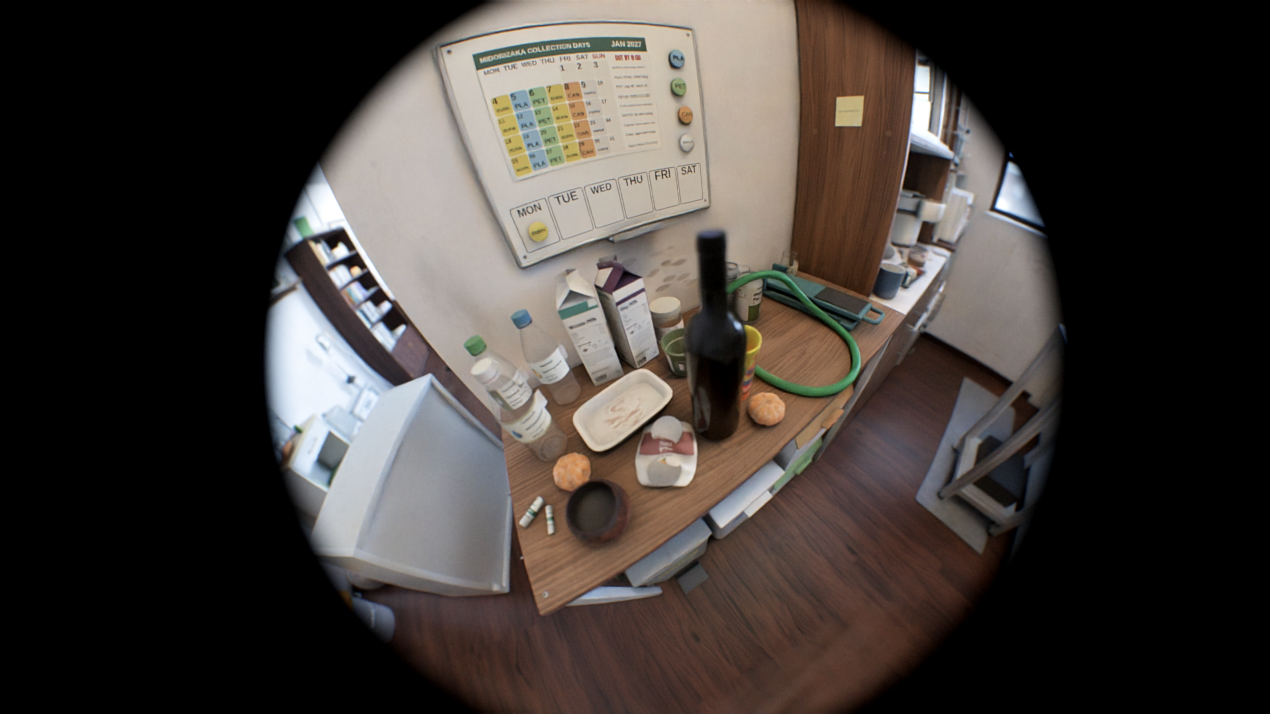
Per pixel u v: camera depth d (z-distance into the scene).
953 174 0.685
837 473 1.069
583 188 0.402
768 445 0.372
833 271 0.721
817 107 0.483
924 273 0.705
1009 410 0.977
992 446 0.707
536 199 0.371
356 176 0.200
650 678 0.607
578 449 0.419
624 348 0.527
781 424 0.395
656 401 0.471
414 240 0.300
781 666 0.574
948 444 0.994
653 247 0.553
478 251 0.369
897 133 0.374
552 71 0.266
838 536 0.870
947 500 0.812
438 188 0.285
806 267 0.801
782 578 0.808
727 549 0.932
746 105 0.461
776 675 0.554
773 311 0.636
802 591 0.755
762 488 0.697
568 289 0.395
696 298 0.712
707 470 0.360
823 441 1.023
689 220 0.564
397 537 0.522
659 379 0.478
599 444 0.416
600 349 0.480
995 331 1.088
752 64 0.402
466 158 0.285
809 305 0.564
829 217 0.643
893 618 0.576
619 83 0.323
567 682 0.595
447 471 0.854
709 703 0.519
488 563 0.854
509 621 0.766
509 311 0.453
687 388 0.487
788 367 0.485
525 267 0.420
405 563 0.505
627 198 0.454
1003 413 0.983
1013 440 0.495
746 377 0.395
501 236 0.378
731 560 0.897
